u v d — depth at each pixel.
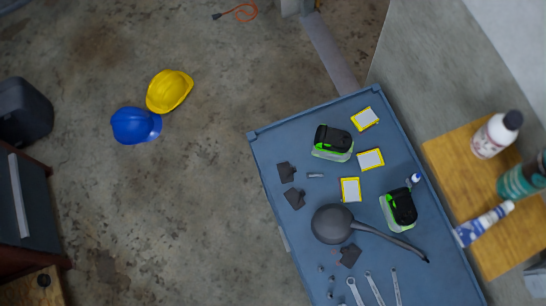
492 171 0.734
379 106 1.248
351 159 1.197
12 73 2.288
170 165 2.081
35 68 2.291
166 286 1.894
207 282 1.901
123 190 2.042
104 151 2.110
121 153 2.105
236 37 2.313
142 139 2.117
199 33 2.328
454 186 0.727
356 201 1.150
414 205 1.072
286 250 1.816
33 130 2.019
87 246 1.953
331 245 1.122
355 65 2.246
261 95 2.195
